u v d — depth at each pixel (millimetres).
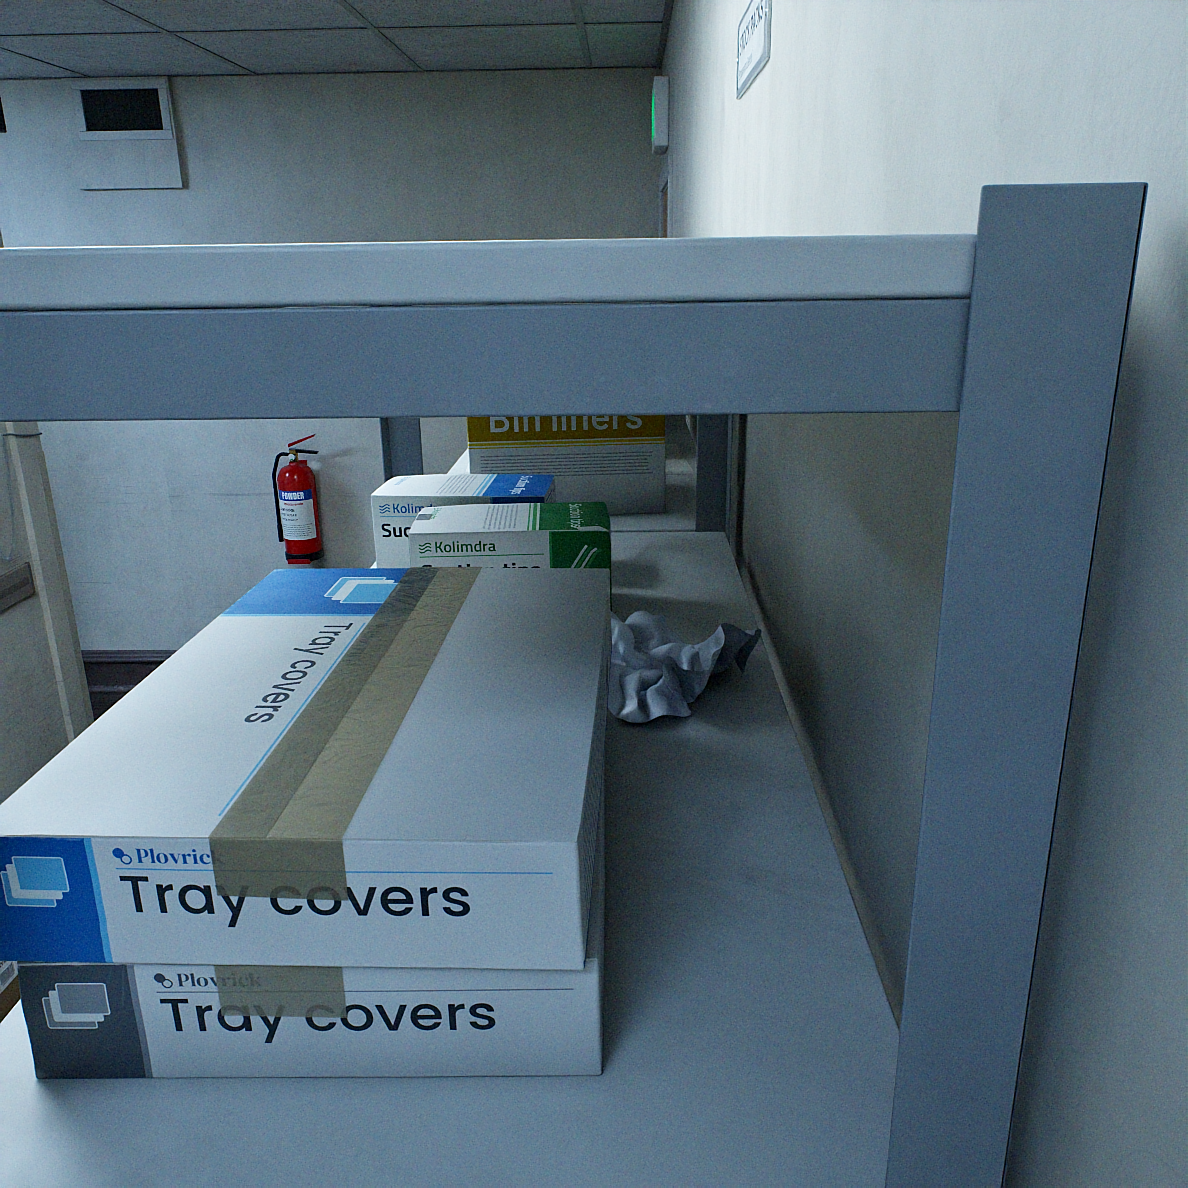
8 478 3061
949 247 227
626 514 1248
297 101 3714
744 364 236
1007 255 225
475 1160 361
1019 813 269
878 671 523
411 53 3352
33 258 233
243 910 369
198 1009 388
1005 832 271
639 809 587
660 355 236
